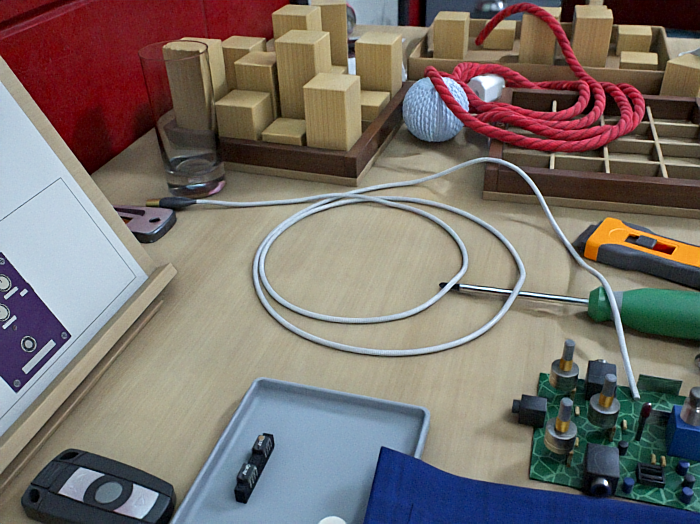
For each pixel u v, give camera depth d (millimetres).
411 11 2052
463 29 915
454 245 560
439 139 711
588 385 403
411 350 449
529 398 394
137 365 452
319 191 647
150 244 578
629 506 340
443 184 650
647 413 369
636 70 808
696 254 508
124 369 449
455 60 862
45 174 460
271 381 419
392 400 418
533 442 385
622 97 712
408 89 778
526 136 687
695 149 652
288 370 443
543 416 388
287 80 683
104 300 472
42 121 471
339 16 821
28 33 601
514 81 803
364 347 459
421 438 377
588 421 396
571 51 791
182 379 440
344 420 402
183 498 364
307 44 655
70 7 647
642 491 355
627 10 2351
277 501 356
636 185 578
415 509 336
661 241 526
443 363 444
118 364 454
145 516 341
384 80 751
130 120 762
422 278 523
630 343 453
